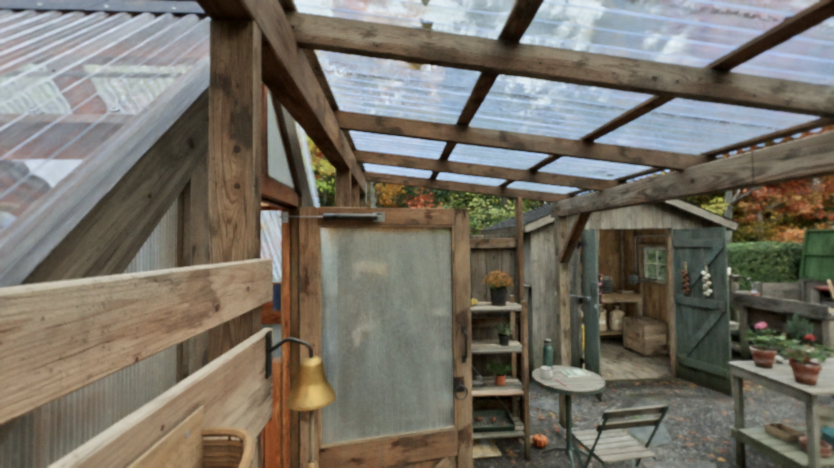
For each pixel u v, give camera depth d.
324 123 1.411
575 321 4.616
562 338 3.313
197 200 0.877
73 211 0.517
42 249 0.467
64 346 0.281
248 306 0.628
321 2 1.019
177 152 0.798
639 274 6.185
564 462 2.937
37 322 0.260
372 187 20.003
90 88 0.821
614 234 6.730
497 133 1.826
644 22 0.977
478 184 3.337
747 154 1.538
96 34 1.112
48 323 0.268
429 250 1.972
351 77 1.475
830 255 6.572
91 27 1.123
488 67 1.055
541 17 0.982
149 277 0.378
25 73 0.844
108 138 0.671
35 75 0.854
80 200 0.533
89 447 0.311
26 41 1.048
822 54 1.020
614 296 6.056
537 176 2.602
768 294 6.943
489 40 1.055
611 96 1.430
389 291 1.914
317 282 1.814
